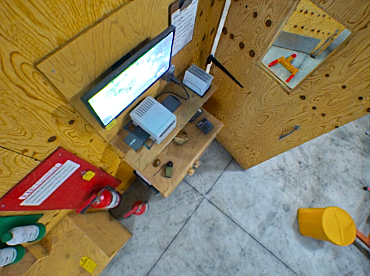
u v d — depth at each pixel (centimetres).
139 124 97.0
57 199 96.2
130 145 96.4
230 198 222.1
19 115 51.5
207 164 233.8
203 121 148.3
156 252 196.5
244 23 111.6
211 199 219.9
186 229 206.6
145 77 76.1
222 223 211.9
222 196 222.1
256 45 114.5
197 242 203.1
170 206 213.3
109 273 186.6
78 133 77.9
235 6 109.4
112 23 55.4
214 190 223.7
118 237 158.6
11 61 41.7
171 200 215.6
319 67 95.5
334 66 88.9
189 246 201.1
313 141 258.0
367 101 87.1
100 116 68.1
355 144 262.2
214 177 229.0
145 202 174.9
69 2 43.6
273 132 150.7
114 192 146.5
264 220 216.9
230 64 141.6
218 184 226.5
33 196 78.0
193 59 127.1
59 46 48.2
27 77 46.8
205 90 117.6
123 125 103.6
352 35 77.8
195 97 116.3
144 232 201.9
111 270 187.6
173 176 134.2
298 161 245.8
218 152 240.4
